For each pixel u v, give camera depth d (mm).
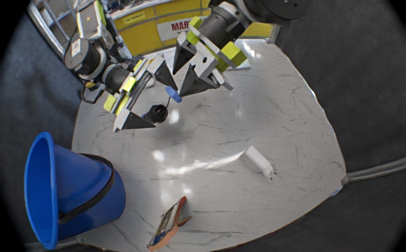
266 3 69
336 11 179
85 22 145
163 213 306
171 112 435
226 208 319
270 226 290
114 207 254
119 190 298
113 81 201
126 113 217
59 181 108
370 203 114
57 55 256
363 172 227
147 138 399
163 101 454
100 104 462
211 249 268
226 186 344
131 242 260
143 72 224
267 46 610
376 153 189
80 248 171
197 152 382
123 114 215
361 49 167
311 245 146
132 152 379
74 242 176
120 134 404
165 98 459
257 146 388
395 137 108
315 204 302
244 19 133
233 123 418
